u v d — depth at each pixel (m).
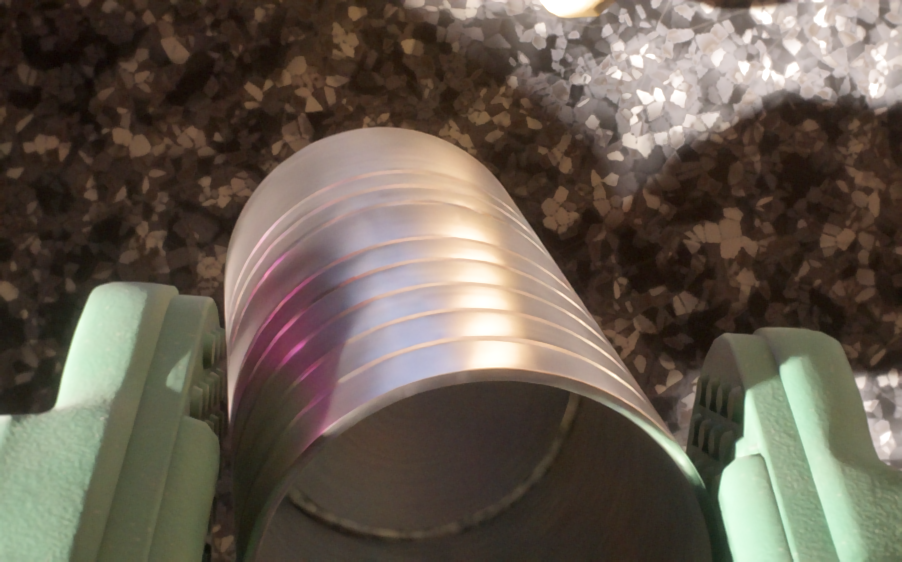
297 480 0.180
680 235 0.250
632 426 0.158
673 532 0.146
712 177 0.250
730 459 0.136
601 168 0.249
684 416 0.250
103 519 0.111
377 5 0.246
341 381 0.132
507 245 0.164
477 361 0.127
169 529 0.113
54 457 0.116
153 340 0.132
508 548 0.176
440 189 0.179
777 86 0.251
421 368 0.127
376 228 0.164
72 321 0.243
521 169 0.248
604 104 0.249
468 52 0.247
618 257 0.249
